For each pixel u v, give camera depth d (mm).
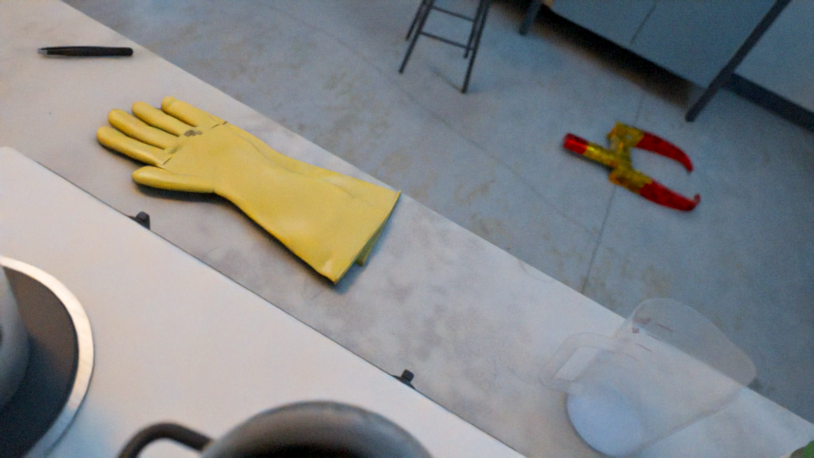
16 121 560
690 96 3082
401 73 2416
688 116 2866
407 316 541
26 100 580
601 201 2254
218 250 529
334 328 510
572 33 3178
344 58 2394
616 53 3170
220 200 567
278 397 392
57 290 393
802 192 2750
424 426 408
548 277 626
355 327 517
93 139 572
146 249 437
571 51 3030
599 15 2762
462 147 2227
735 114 3095
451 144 2220
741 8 2499
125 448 232
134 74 650
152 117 598
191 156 574
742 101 3228
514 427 497
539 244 1993
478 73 2619
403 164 2064
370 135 2117
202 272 438
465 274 595
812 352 2029
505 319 571
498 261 621
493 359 537
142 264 428
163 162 560
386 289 554
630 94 2904
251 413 380
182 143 581
